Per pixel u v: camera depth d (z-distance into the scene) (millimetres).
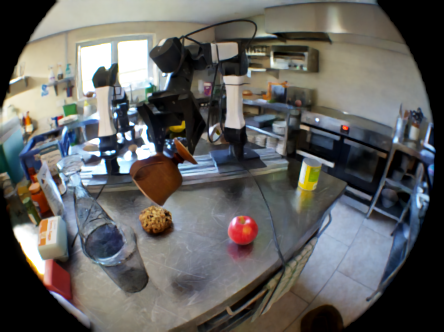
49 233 347
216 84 3662
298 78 2519
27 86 1596
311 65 2079
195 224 547
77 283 297
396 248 914
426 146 1034
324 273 1113
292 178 766
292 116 2474
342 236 1426
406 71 1201
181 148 346
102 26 2051
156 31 2607
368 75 1663
